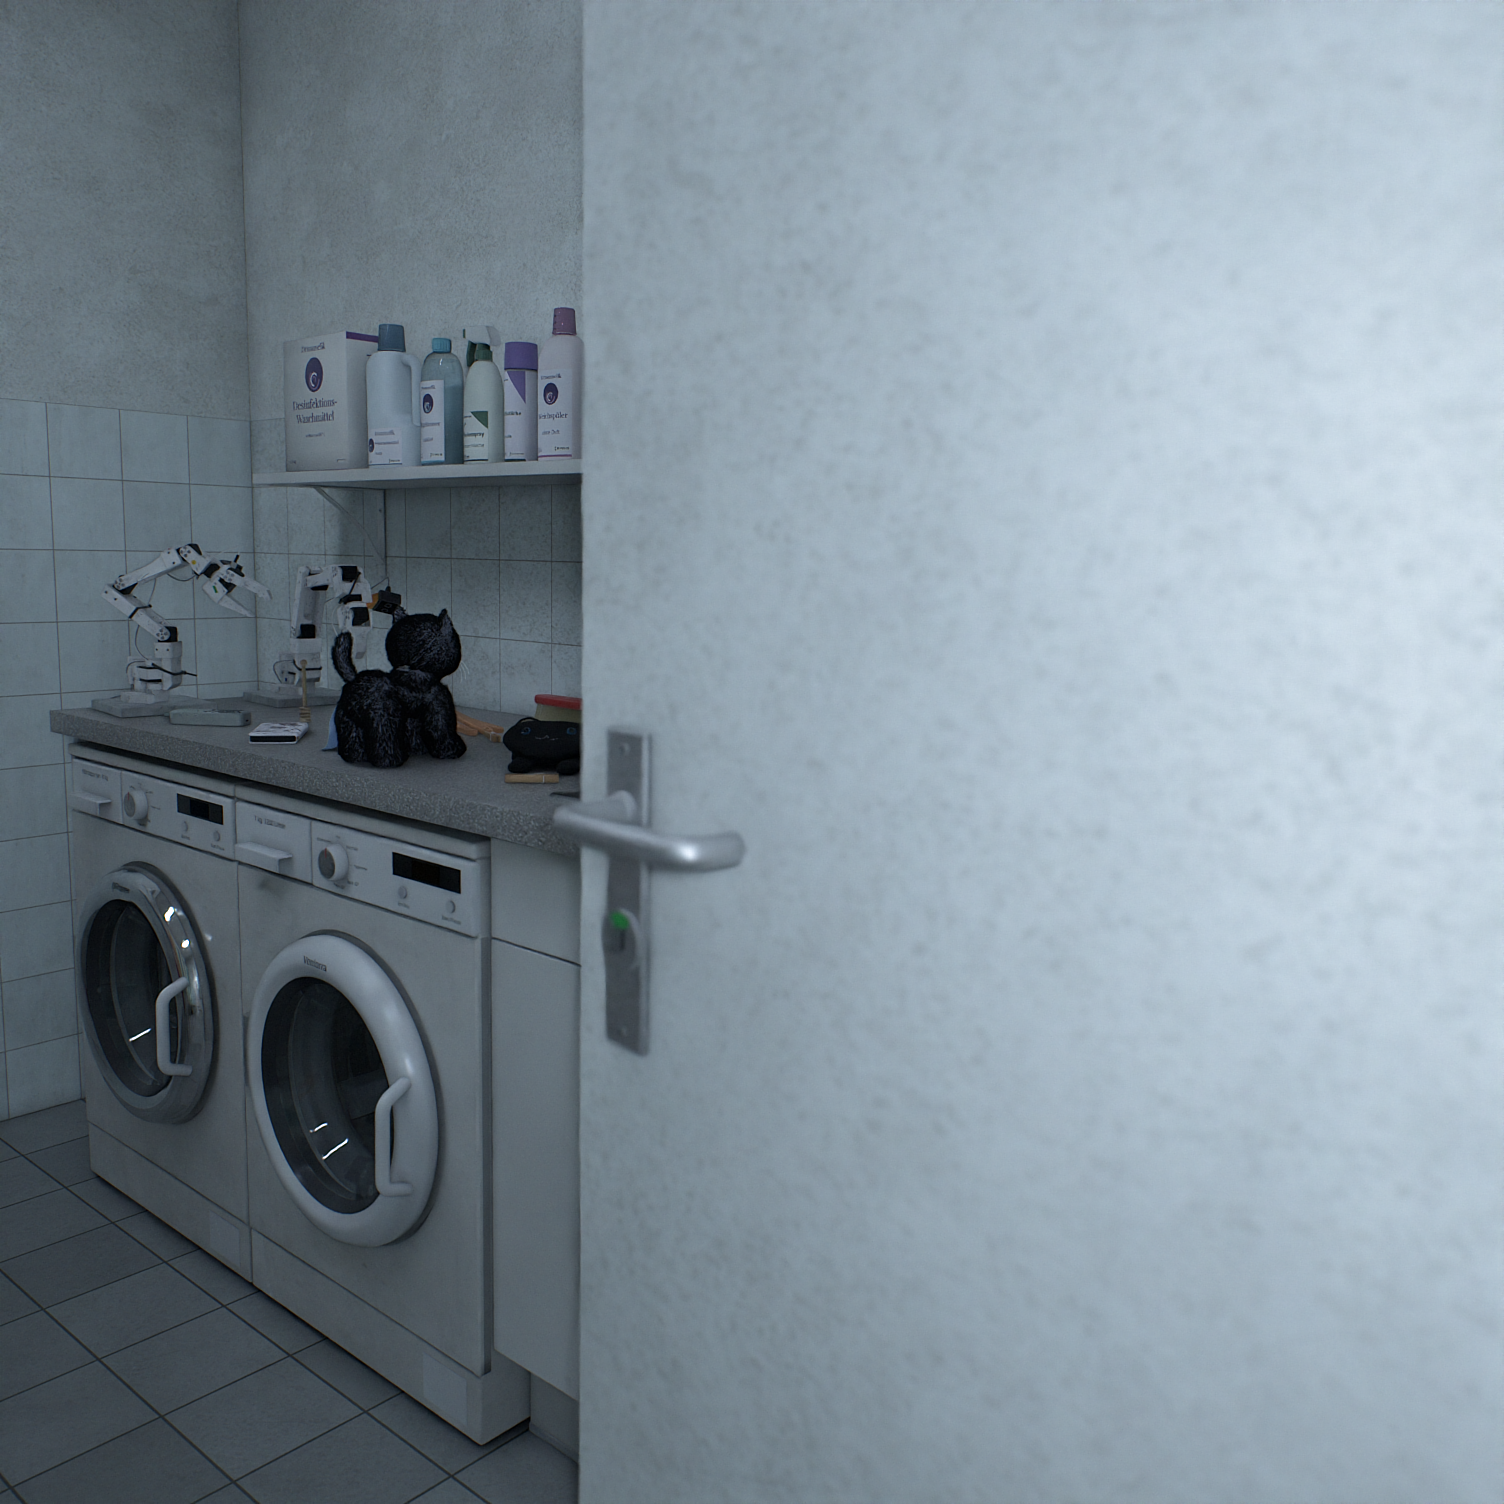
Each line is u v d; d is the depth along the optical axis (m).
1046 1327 0.679
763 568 0.790
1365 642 0.534
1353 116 0.522
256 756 2.014
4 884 2.816
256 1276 2.210
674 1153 0.899
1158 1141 0.622
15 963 2.849
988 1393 0.711
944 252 0.674
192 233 2.966
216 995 2.225
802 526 0.763
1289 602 0.556
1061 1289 0.670
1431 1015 0.527
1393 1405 0.550
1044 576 0.645
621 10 0.847
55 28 2.714
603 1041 0.950
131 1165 2.490
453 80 2.529
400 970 1.852
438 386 2.409
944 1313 0.730
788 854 0.793
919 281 0.687
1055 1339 0.675
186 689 3.067
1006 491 0.657
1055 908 0.655
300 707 2.394
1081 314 0.618
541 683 2.523
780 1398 0.838
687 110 0.808
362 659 2.902
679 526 0.844
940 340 0.680
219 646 3.115
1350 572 0.537
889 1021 0.743
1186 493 0.587
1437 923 0.522
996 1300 0.702
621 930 0.912
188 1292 2.225
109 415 2.875
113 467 2.892
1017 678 0.661
